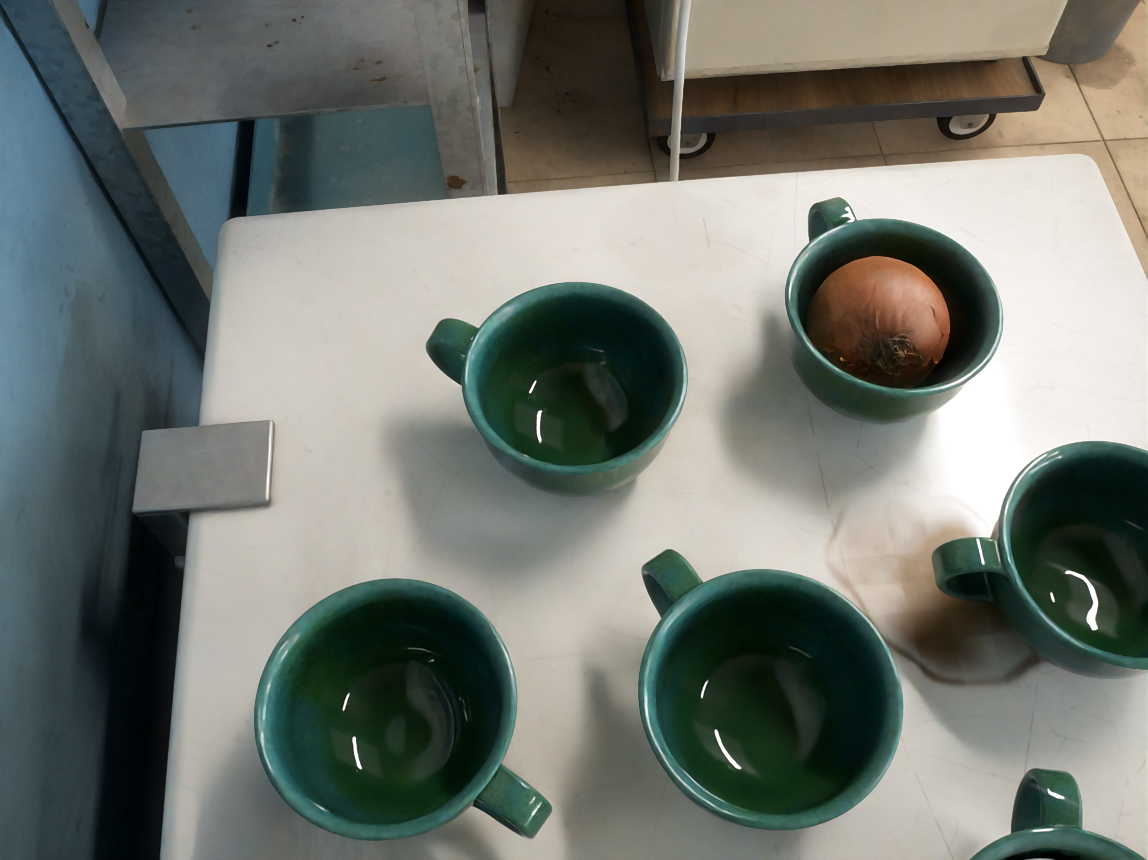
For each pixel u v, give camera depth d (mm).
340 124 1175
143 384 787
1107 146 1834
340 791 482
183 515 586
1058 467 509
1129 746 504
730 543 561
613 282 646
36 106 642
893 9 1515
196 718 522
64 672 620
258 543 567
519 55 1932
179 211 794
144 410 785
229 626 545
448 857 488
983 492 572
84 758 635
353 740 504
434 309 639
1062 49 1902
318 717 498
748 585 481
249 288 650
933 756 505
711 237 661
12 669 560
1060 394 601
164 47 726
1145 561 529
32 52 624
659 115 1681
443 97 687
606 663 531
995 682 522
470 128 713
